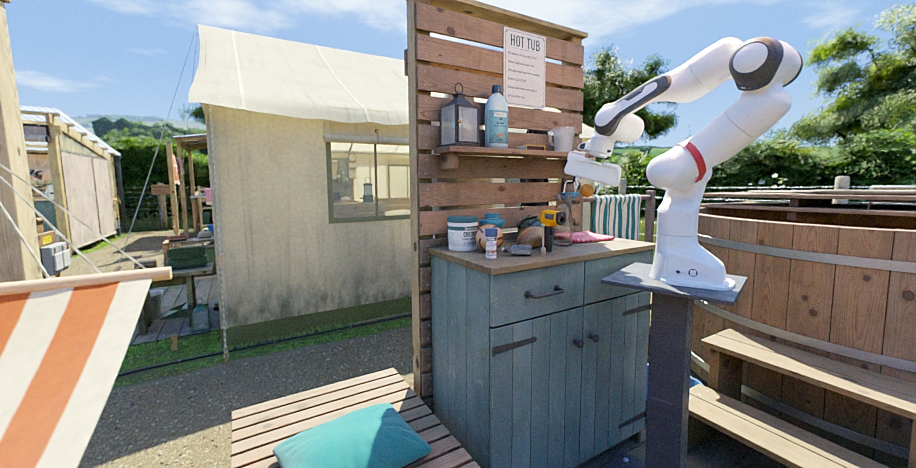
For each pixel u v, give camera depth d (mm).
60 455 518
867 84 9801
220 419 1851
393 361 2431
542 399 1295
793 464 1268
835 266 1526
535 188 1751
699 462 1542
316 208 2863
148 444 1693
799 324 1628
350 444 1045
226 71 2973
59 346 670
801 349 1629
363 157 6730
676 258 1125
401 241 3248
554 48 1740
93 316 723
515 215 1705
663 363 1188
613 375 1488
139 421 1857
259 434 1249
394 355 2516
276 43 4115
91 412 569
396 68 4510
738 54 935
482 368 1216
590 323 1390
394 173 7076
